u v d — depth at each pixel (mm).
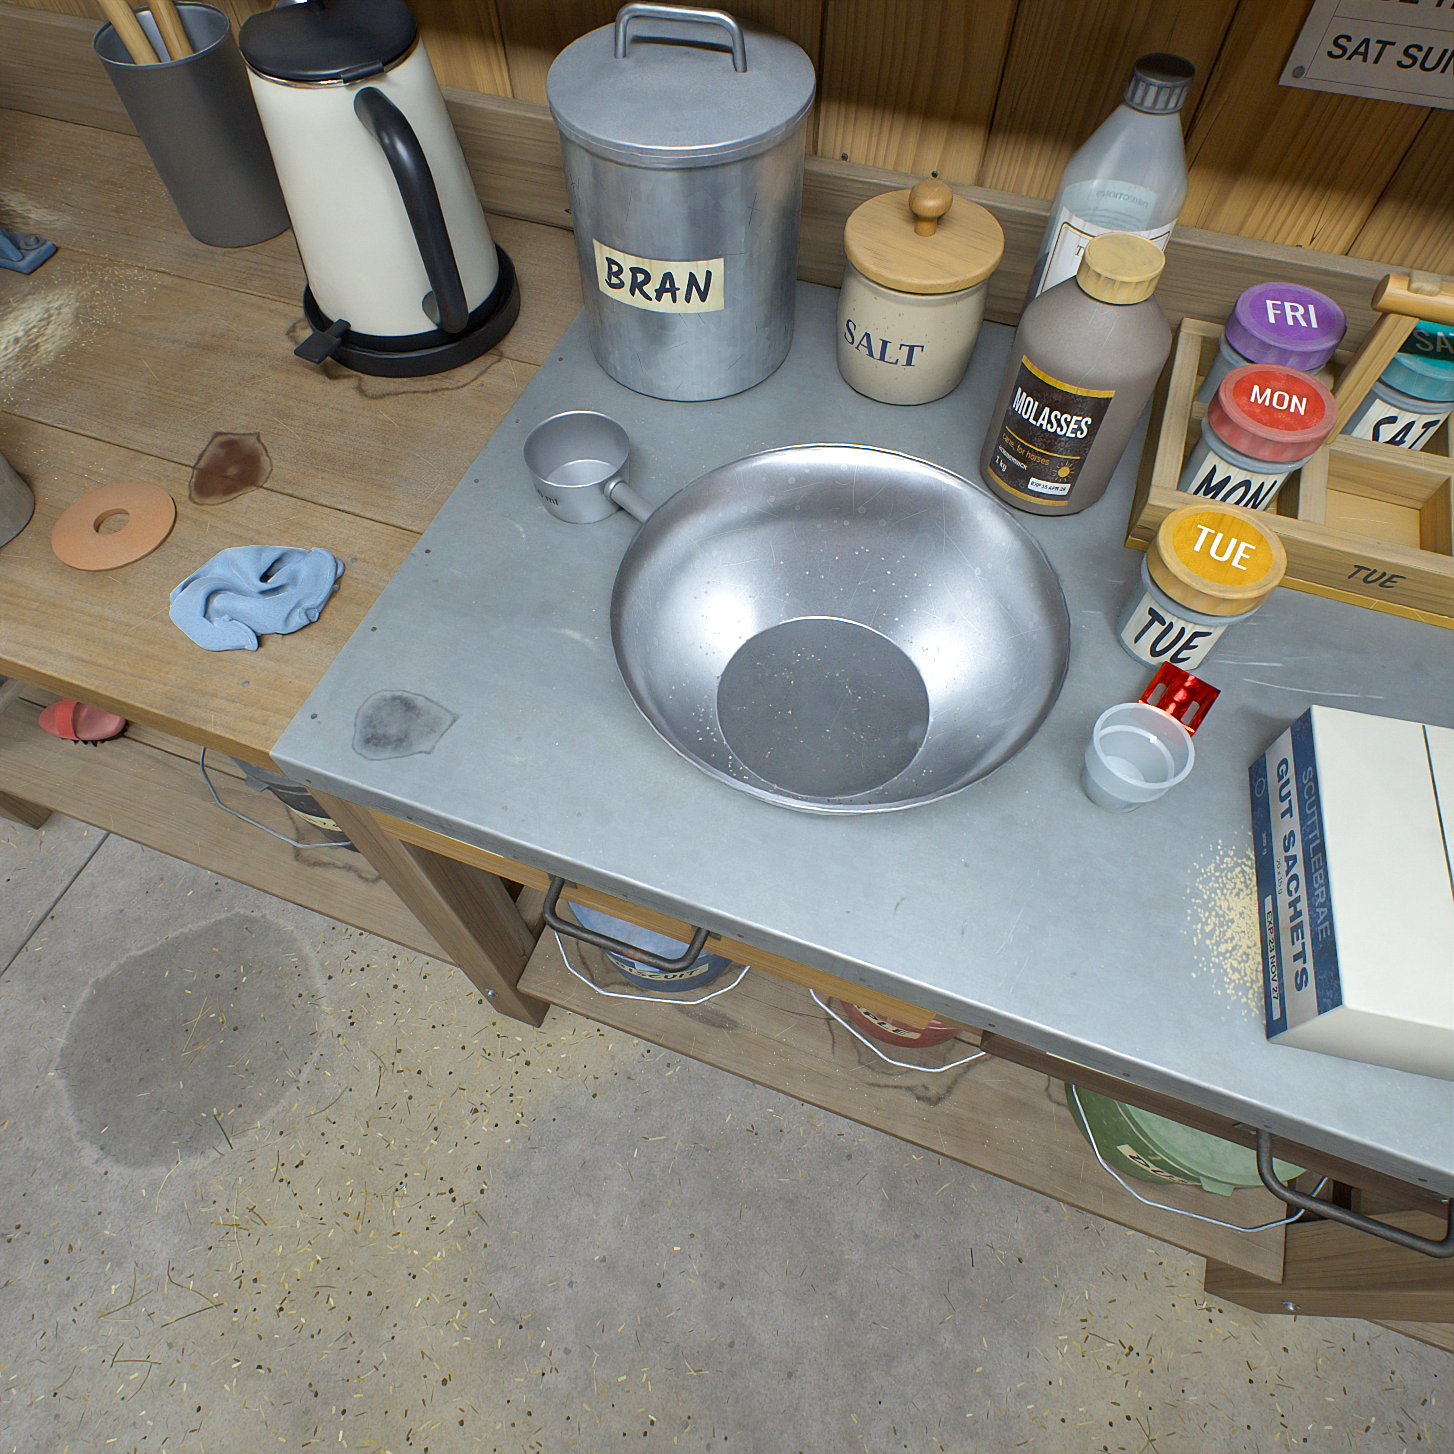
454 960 1141
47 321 827
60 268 866
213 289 848
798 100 610
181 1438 1112
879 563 621
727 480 582
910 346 701
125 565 680
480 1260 1203
